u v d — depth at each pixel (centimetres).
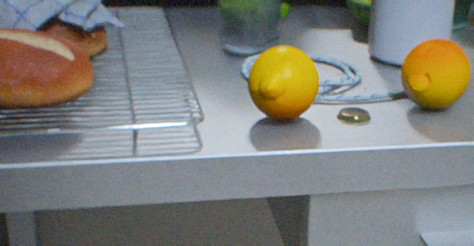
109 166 70.2
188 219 140.1
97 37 84.9
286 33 105.2
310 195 76.4
